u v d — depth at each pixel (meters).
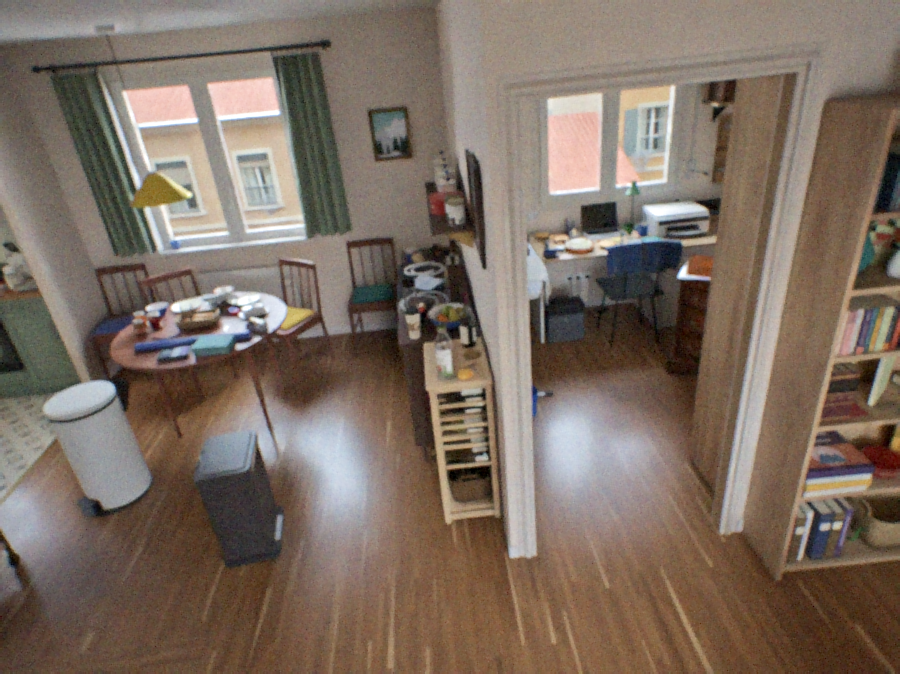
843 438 2.544
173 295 5.027
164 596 2.865
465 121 2.783
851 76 1.967
